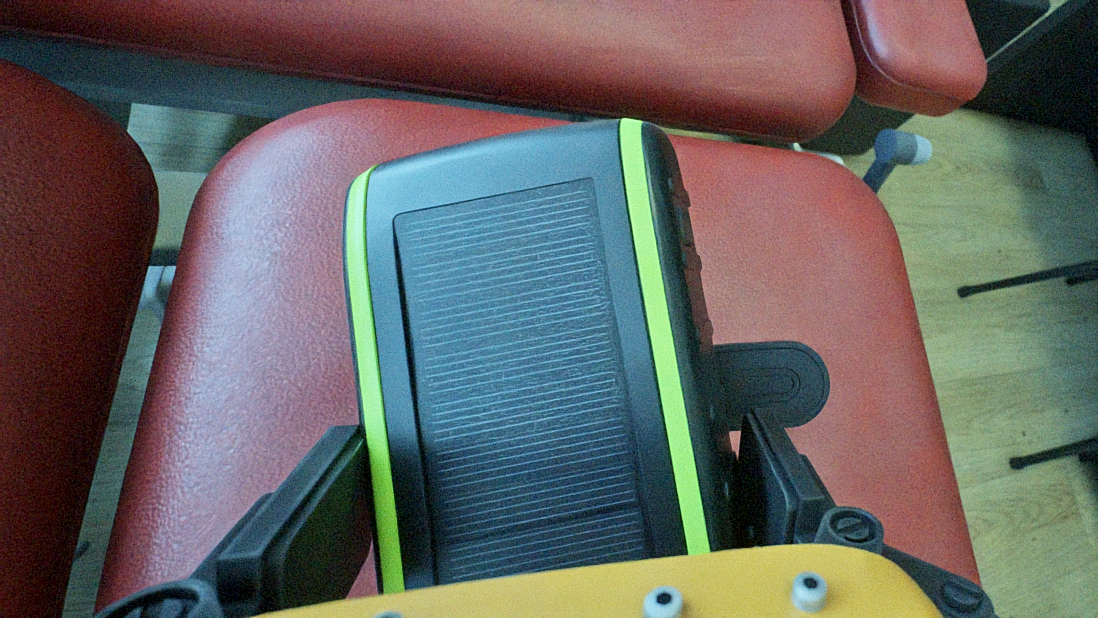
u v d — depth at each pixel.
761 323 0.283
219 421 0.180
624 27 0.315
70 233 0.190
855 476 0.274
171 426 0.181
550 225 0.122
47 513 0.173
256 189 0.208
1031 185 1.644
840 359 0.297
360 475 0.116
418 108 0.253
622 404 0.118
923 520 0.286
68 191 0.191
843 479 0.271
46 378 0.178
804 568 0.079
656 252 0.122
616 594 0.071
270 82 0.340
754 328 0.279
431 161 0.126
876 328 0.319
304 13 0.246
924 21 0.466
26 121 0.190
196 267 0.200
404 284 0.120
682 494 0.116
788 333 0.288
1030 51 1.396
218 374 0.185
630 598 0.070
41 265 0.181
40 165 0.187
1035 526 1.162
